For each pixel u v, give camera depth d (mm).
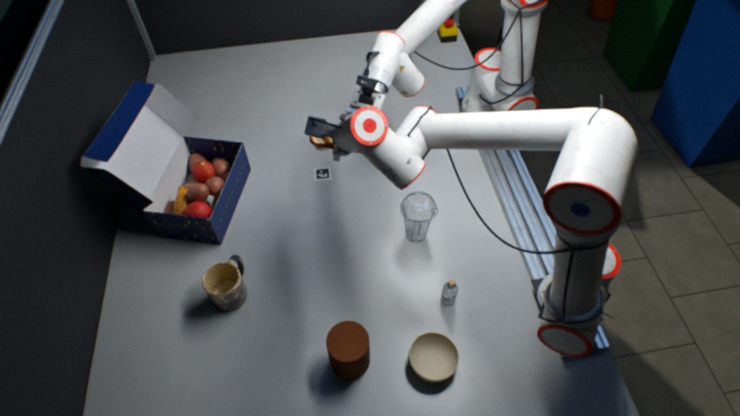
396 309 1315
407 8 2052
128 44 1788
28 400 966
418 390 1182
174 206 1440
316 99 1846
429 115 1073
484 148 1002
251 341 1266
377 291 1349
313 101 1839
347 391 1184
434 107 1807
